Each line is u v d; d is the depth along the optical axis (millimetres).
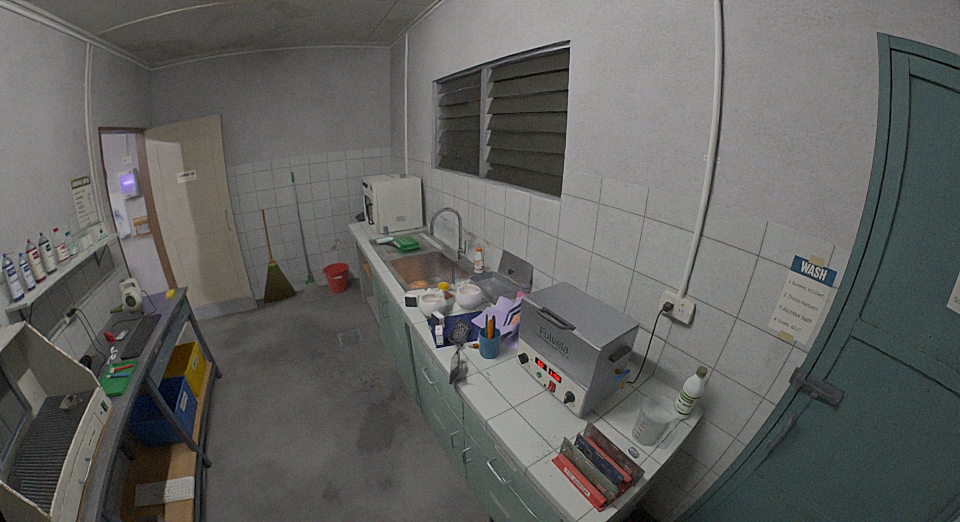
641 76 837
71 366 421
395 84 2818
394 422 1706
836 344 464
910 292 282
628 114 921
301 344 2308
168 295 1340
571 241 1277
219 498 943
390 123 3131
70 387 411
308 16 1743
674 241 880
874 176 338
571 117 1134
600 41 919
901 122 243
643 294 1015
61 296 593
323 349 2287
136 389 702
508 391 974
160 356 1006
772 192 590
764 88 532
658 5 693
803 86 440
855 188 390
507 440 789
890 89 241
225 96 2076
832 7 285
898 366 297
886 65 227
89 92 722
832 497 384
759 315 663
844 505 336
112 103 1017
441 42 1876
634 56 832
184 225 2060
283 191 2746
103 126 961
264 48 2114
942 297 195
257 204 2625
